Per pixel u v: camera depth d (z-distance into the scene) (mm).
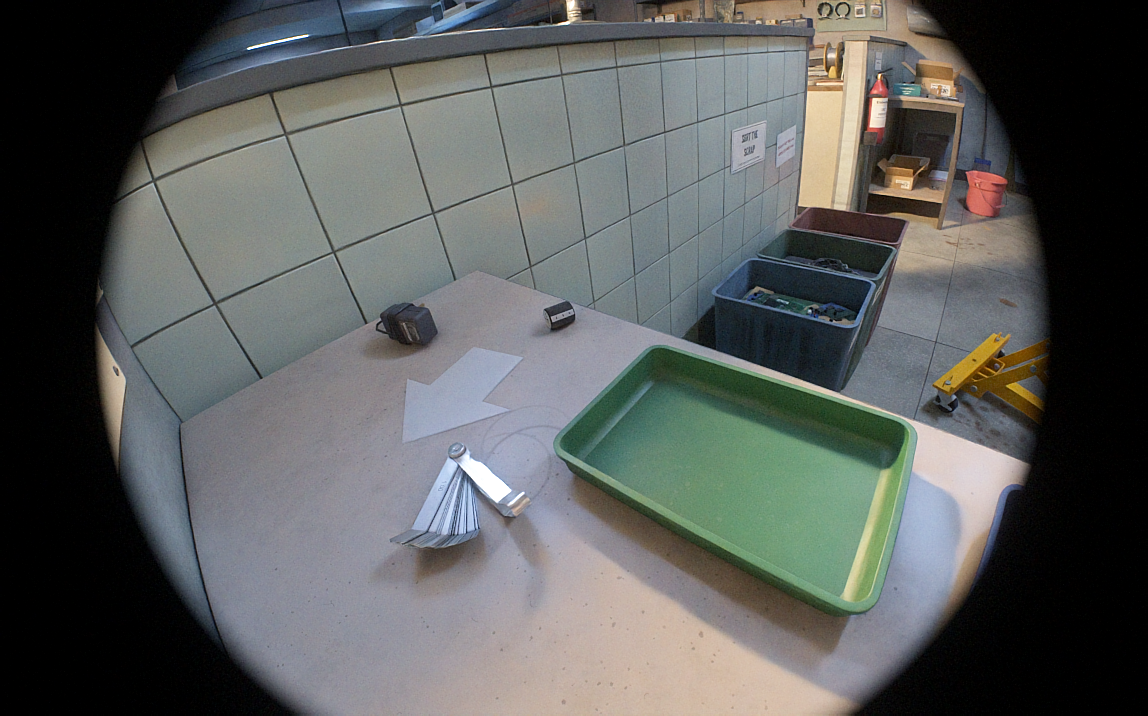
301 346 525
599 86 762
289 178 460
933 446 260
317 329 535
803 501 246
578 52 703
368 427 370
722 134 1131
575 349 427
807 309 1201
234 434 386
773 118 1347
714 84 1034
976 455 244
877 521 221
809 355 1077
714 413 321
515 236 727
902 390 1344
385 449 343
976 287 1781
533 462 310
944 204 2279
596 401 315
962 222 2416
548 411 354
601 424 323
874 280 1128
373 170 528
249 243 449
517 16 4996
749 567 207
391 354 473
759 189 1413
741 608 203
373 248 559
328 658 203
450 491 285
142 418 320
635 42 792
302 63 413
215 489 324
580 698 179
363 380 436
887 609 184
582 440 309
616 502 271
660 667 186
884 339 1587
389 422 372
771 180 1470
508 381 398
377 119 511
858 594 188
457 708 179
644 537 247
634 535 249
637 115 860
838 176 2491
